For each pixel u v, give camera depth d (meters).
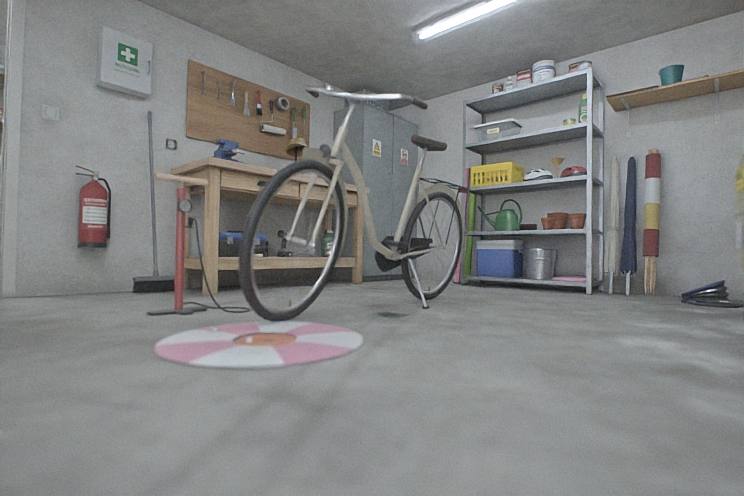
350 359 1.097
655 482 0.518
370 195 3.970
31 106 2.354
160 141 2.902
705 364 1.095
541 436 0.648
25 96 2.333
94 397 0.783
